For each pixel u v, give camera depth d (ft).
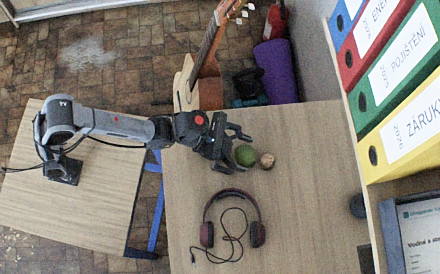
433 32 1.248
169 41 6.991
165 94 6.642
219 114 3.255
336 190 3.669
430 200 1.971
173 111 6.541
